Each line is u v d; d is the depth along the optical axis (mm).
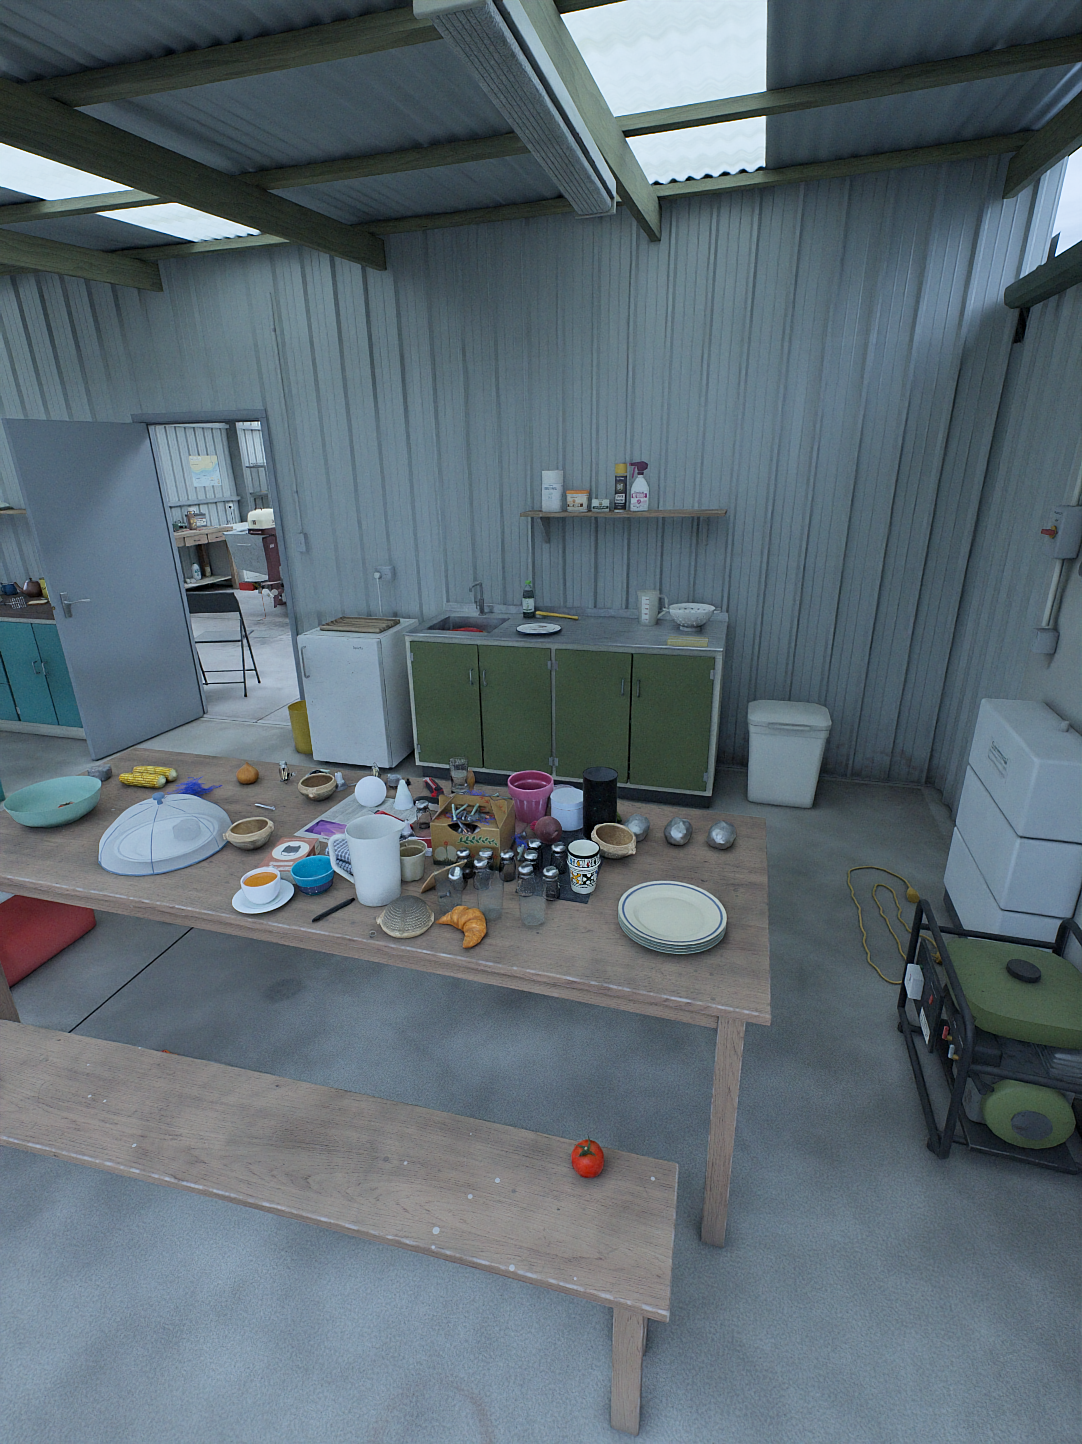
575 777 3951
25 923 2713
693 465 3881
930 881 3181
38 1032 1863
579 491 3902
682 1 1852
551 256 3741
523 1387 1512
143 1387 1536
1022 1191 1879
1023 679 2870
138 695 4907
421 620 4656
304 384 4358
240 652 7228
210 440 10867
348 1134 1556
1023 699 2853
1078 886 2271
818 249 3409
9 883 2012
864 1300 1650
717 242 3509
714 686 3571
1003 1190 1882
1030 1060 1953
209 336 4432
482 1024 2446
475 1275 1712
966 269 3281
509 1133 1547
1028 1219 1814
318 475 4537
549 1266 1299
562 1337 1592
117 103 2313
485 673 3893
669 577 4118
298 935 1754
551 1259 1310
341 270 4070
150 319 4508
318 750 4449
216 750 4808
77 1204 1907
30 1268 1764
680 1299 1656
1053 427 2874
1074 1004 1887
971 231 3233
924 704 3957
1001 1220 1812
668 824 2075
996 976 1980
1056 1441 1427
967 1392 1496
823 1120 2076
